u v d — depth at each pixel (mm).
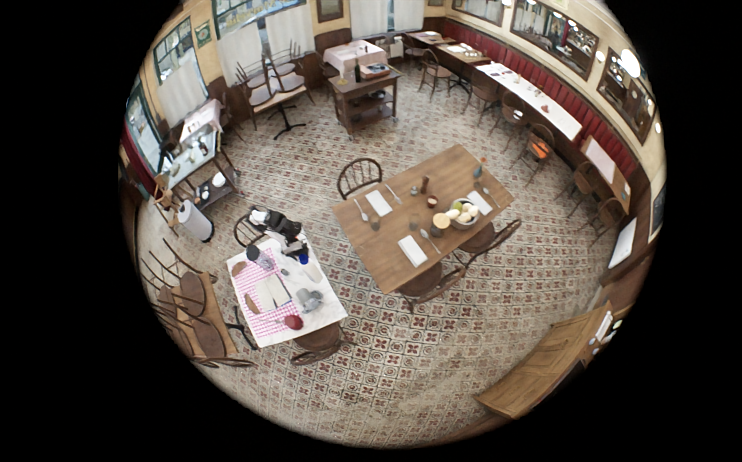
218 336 808
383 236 1439
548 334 1320
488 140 3087
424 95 3718
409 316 1736
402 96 3679
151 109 1636
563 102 2756
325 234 2215
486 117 3420
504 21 2981
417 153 2894
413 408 1073
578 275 1779
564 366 577
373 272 1292
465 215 1414
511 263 2006
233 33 2090
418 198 1615
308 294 1111
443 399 1129
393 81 2684
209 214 2240
